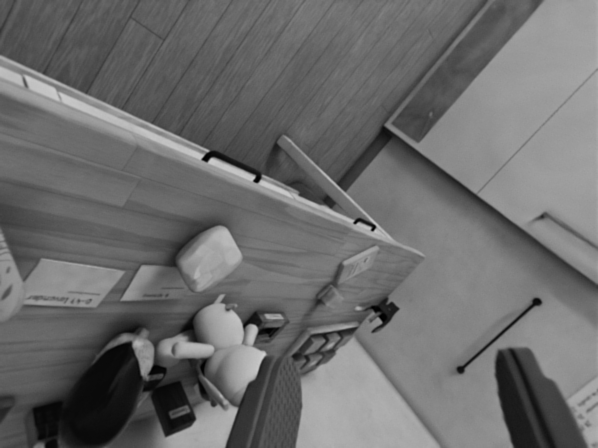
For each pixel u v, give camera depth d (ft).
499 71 5.338
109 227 1.260
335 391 4.305
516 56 5.248
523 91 5.101
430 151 5.682
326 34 4.366
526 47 5.197
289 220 1.889
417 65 5.764
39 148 0.961
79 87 3.199
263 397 0.470
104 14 2.956
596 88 4.629
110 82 3.320
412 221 5.766
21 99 0.870
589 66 4.721
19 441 1.780
